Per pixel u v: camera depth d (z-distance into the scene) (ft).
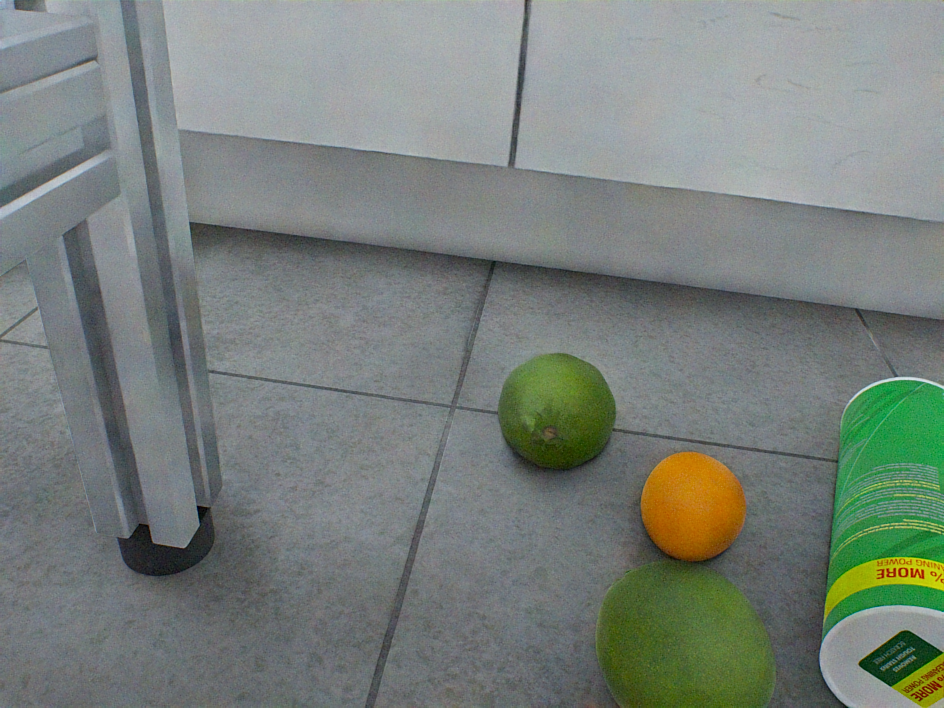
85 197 0.735
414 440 1.437
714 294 2.062
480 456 1.413
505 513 1.291
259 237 2.145
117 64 0.755
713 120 1.654
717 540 1.140
